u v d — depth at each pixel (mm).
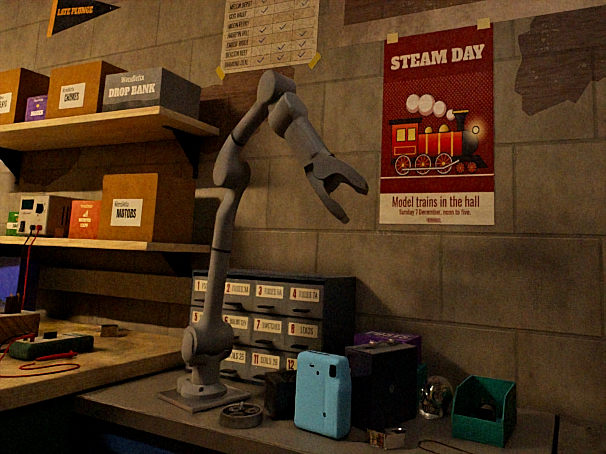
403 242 1331
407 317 1296
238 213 1582
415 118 1366
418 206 1325
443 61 1355
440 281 1273
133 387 1175
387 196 1368
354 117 1452
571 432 997
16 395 990
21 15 2286
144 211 1441
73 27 2102
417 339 1197
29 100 1787
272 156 1558
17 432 1000
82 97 1619
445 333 1249
